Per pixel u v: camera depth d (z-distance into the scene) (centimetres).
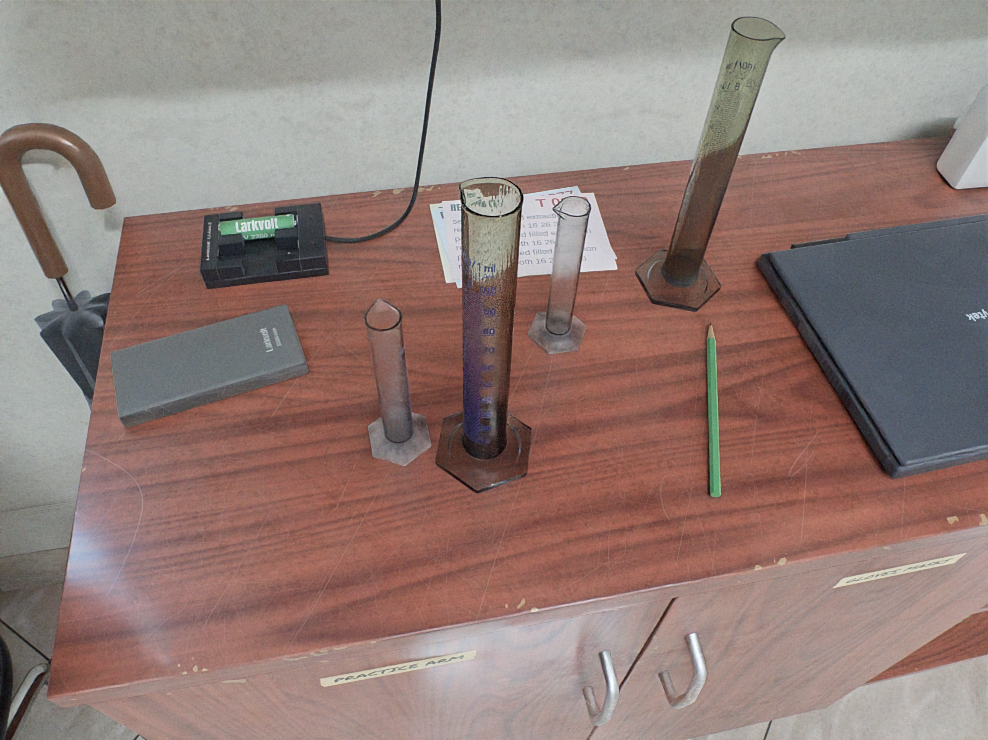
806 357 60.5
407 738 69.0
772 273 64.3
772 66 71.2
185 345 57.3
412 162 72.0
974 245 65.7
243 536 49.4
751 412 56.9
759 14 66.5
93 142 63.8
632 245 68.1
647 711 81.3
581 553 49.4
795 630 65.3
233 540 49.2
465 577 48.1
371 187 73.4
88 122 62.3
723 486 52.8
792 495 52.6
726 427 56.0
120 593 46.7
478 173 74.6
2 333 78.8
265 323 58.9
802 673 82.0
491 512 51.1
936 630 78.5
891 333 58.8
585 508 51.5
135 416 53.6
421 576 48.1
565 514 51.1
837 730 112.0
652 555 49.5
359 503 51.2
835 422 56.6
